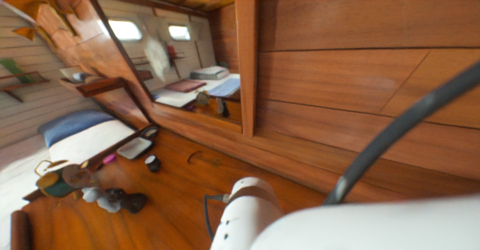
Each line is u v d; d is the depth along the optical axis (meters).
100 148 0.570
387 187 0.211
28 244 0.232
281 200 0.300
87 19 0.350
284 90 0.194
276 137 0.268
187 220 0.276
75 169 0.334
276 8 0.138
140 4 0.212
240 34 0.156
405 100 0.132
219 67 0.214
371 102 0.149
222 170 0.386
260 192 0.128
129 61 0.357
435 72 0.109
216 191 0.330
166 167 0.409
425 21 0.096
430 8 0.091
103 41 0.383
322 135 0.210
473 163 0.132
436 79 0.111
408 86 0.124
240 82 0.202
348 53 0.132
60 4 0.378
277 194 0.313
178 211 0.293
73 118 0.857
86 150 0.551
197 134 0.467
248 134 0.278
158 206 0.304
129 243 0.243
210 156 0.440
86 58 0.573
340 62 0.140
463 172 0.142
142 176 0.383
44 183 0.259
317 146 0.230
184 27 0.199
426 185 0.175
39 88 0.896
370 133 0.171
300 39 0.145
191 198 0.318
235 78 0.213
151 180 0.369
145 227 0.266
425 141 0.144
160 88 0.365
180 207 0.300
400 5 0.098
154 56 0.284
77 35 0.460
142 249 0.234
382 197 0.230
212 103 0.287
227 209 0.116
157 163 0.420
